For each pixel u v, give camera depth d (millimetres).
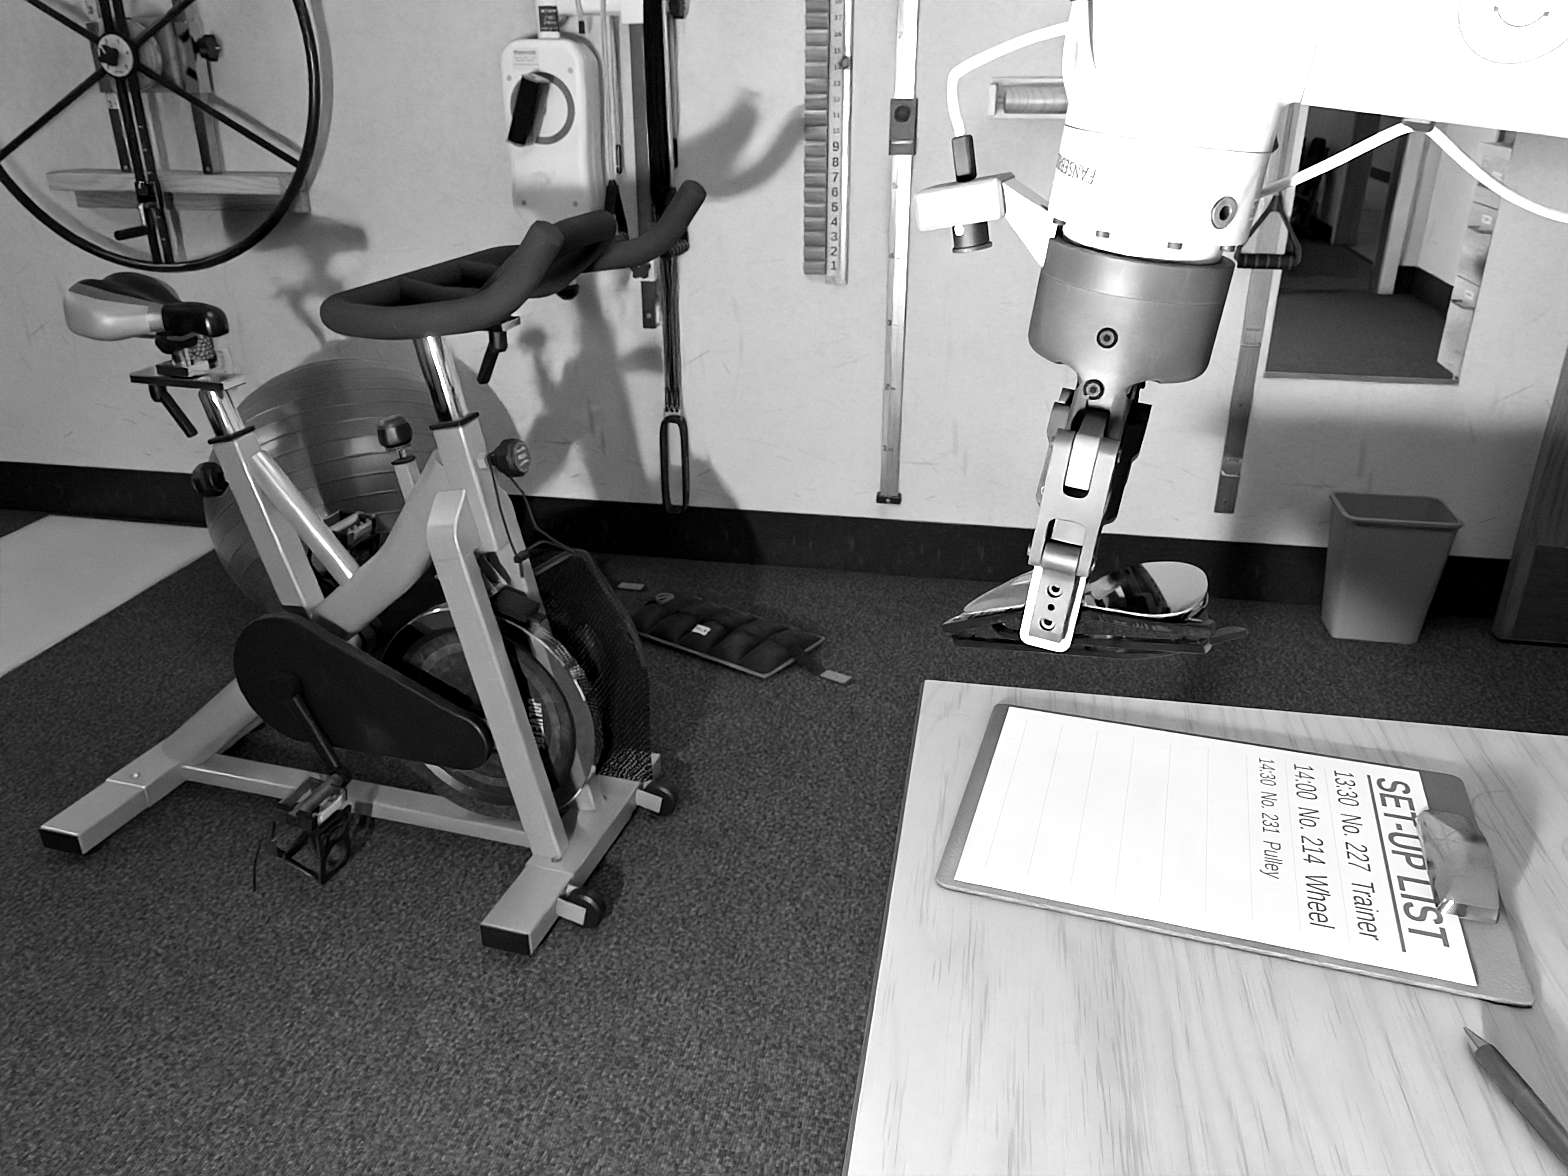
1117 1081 583
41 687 2510
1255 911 690
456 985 1709
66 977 1726
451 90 2763
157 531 3307
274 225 2791
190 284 3084
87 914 1851
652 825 2060
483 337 2991
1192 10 418
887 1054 599
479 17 2686
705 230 2781
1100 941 674
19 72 2942
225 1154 1449
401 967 1743
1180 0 418
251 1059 1585
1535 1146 548
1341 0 401
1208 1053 599
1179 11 419
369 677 1824
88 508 3419
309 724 1868
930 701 921
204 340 3039
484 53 2716
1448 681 2519
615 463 3060
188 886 1913
